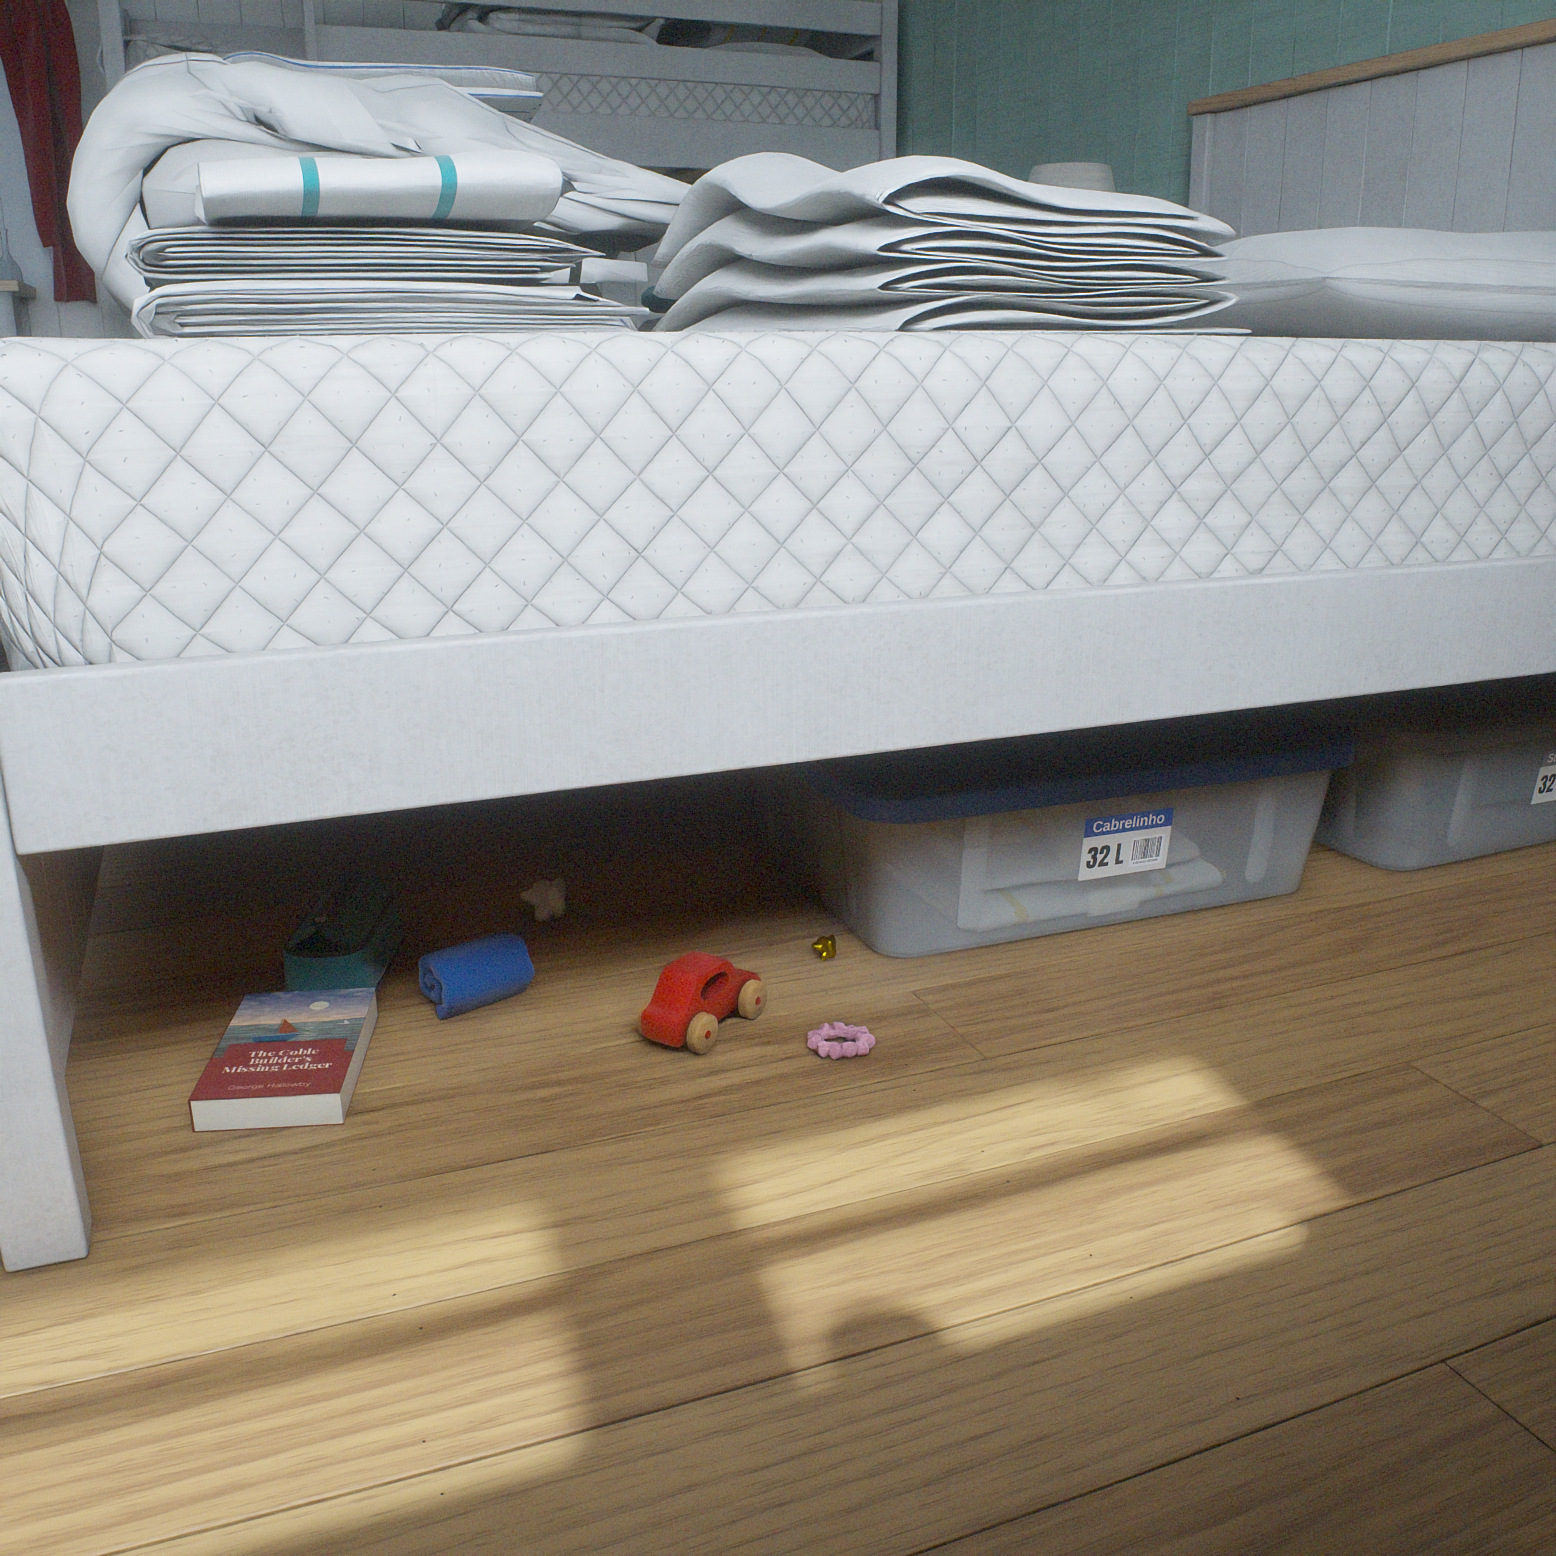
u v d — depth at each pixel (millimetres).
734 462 920
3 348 756
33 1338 789
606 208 1426
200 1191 934
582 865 1535
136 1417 730
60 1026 994
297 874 1511
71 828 795
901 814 1216
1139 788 1294
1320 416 1085
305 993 1168
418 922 1385
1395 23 2159
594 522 894
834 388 928
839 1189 940
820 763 1316
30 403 751
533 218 990
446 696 857
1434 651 1161
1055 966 1280
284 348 804
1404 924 1367
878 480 963
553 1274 854
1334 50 2284
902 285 1044
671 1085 1074
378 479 838
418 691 850
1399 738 1429
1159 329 1125
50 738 778
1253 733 1418
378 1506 675
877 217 1110
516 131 1423
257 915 1401
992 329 1094
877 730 979
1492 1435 711
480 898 1446
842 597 968
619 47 3374
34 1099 821
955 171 1035
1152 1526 661
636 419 885
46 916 995
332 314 934
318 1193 934
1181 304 1119
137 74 1279
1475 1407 731
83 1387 750
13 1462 696
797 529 950
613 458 888
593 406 872
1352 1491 678
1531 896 1433
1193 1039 1142
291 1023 1115
